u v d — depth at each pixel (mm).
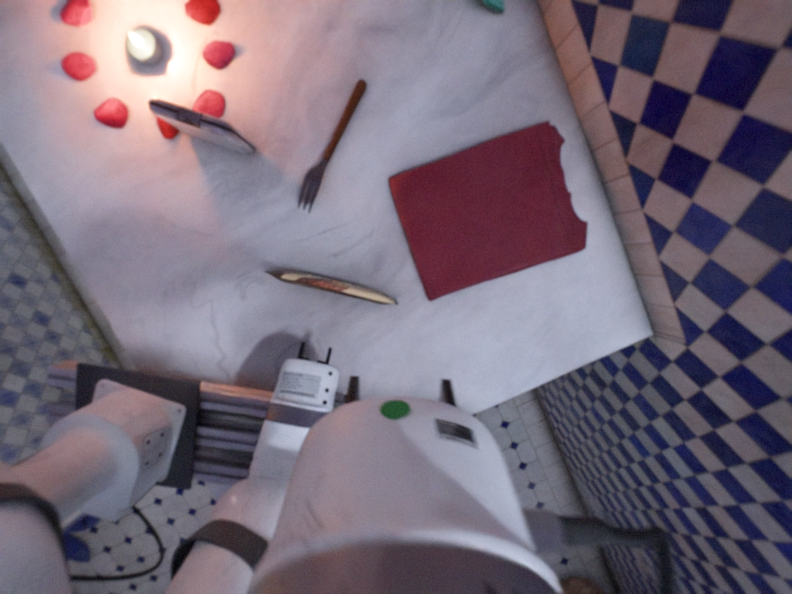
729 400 440
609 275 508
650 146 389
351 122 466
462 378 524
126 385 472
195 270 489
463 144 475
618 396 722
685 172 363
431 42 455
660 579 94
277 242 486
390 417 104
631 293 513
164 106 386
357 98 449
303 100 460
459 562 59
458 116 469
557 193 478
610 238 500
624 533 98
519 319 513
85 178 466
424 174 465
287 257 490
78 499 352
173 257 485
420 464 90
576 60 435
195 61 450
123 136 460
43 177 464
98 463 378
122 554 1421
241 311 499
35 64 444
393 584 55
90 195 470
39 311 1098
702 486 574
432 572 57
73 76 445
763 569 516
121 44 444
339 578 57
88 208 472
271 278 493
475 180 473
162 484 495
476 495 86
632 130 401
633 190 440
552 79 466
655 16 322
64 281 1228
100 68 447
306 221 483
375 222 486
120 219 475
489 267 487
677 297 449
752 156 298
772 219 304
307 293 498
